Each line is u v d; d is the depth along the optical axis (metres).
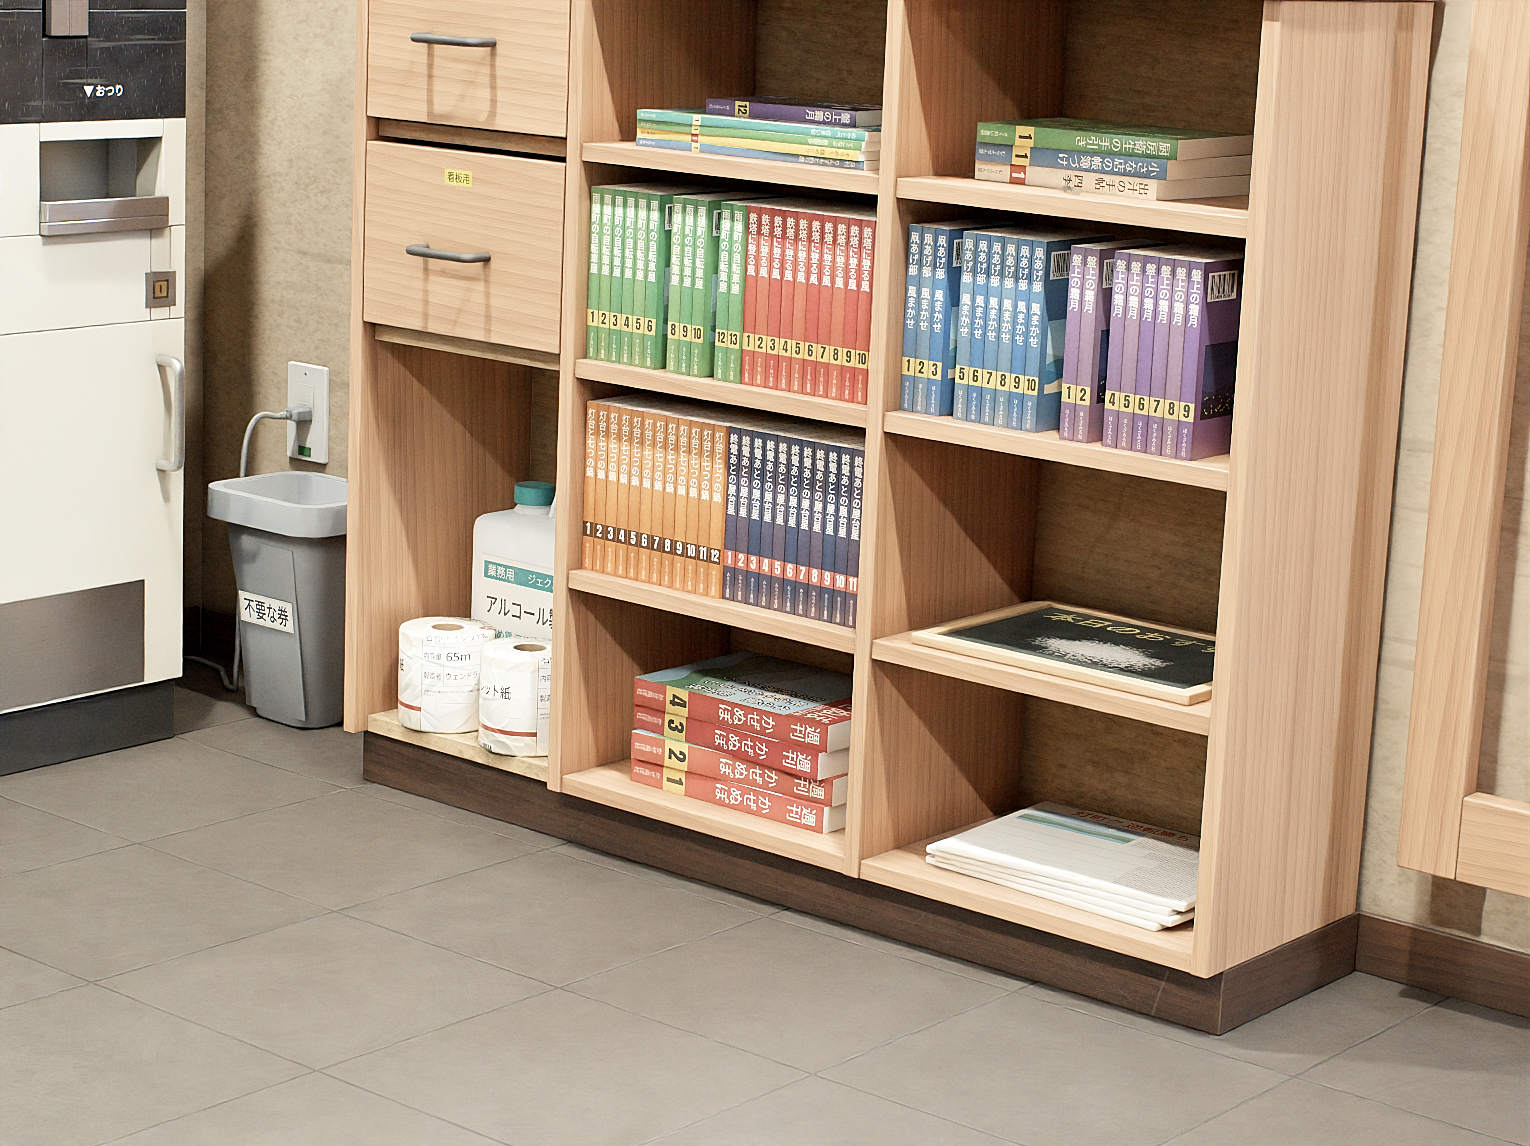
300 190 3.840
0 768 3.464
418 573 3.511
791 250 3.015
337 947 2.964
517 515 3.493
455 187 3.261
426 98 3.270
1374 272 2.817
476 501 3.564
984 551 3.115
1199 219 2.699
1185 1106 2.661
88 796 3.409
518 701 3.332
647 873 3.230
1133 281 2.767
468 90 3.230
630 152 3.105
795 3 3.287
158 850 3.233
